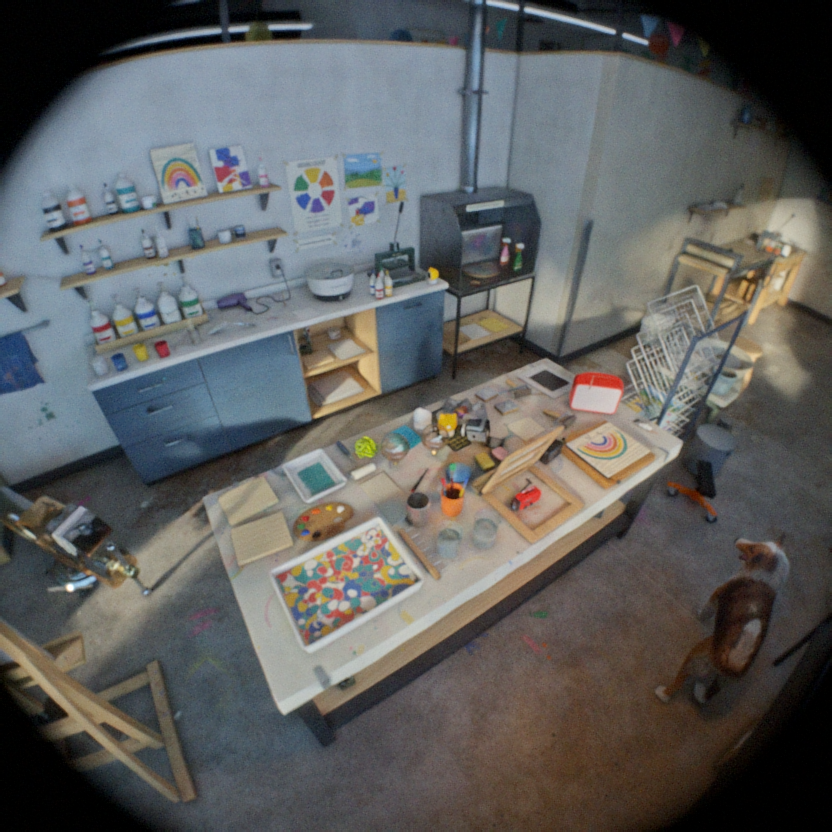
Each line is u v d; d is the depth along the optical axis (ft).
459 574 4.677
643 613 6.723
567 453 6.038
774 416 10.752
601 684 5.890
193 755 5.137
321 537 5.051
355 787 4.949
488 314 13.570
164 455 8.528
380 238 10.506
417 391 11.696
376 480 5.760
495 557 4.839
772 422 10.551
